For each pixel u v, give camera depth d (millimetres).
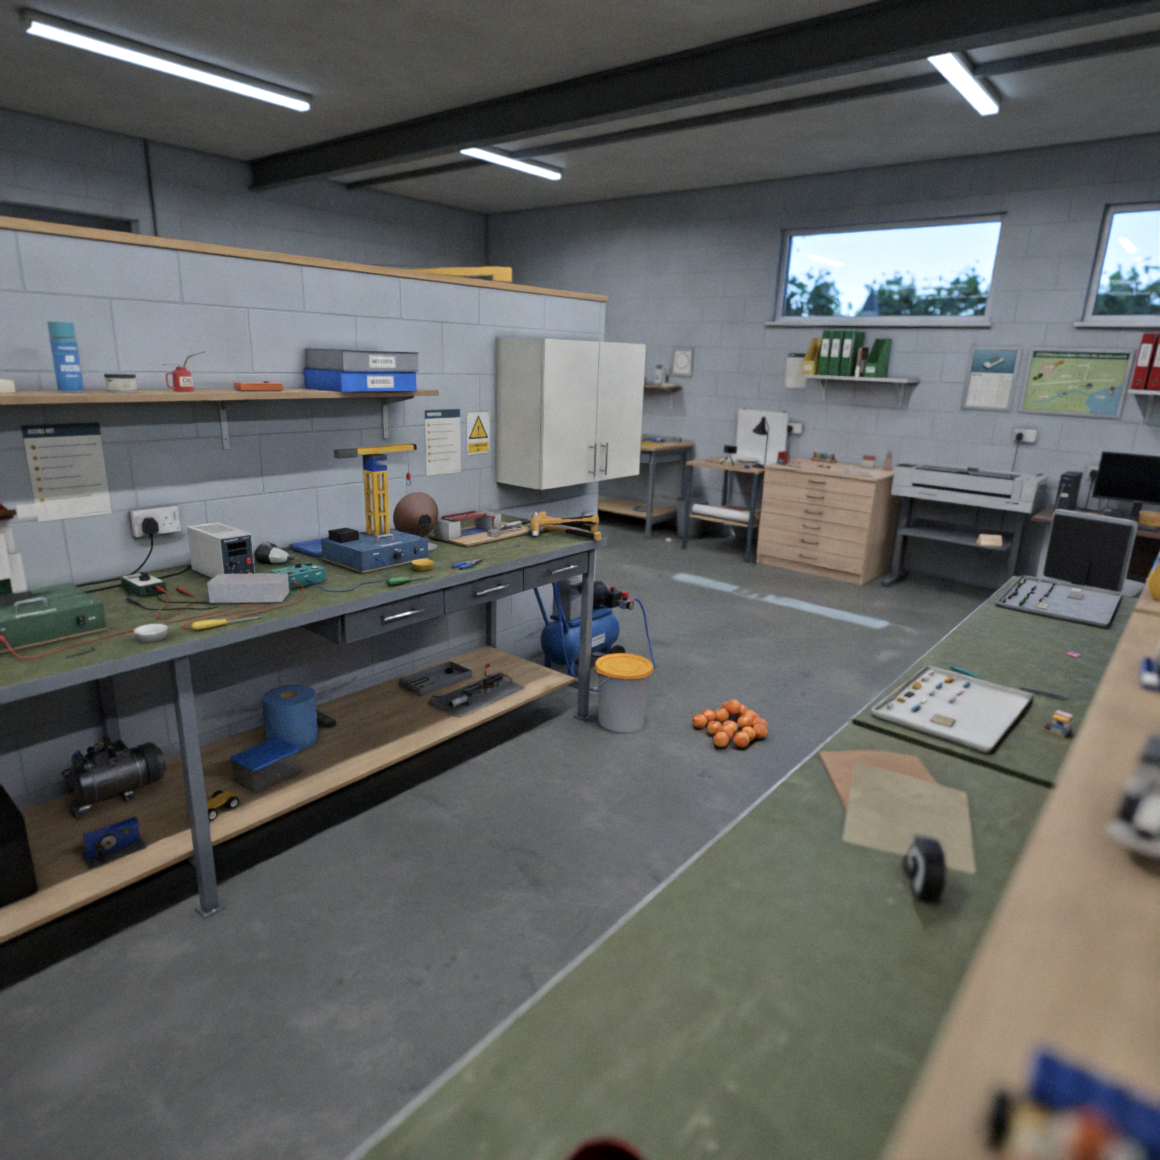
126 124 5630
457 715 3211
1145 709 1001
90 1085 1783
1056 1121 400
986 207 5628
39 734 2507
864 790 1521
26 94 5014
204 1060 1856
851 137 5293
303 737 2898
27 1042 1886
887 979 1063
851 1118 865
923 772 1599
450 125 5101
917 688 2012
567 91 4464
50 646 1995
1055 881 656
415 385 3058
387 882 2498
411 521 3049
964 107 4604
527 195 7634
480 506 3824
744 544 7292
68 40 3868
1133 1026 513
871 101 4559
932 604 5651
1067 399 5540
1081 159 5220
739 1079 907
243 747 2910
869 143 5420
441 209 8271
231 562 2546
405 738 3022
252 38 3957
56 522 2418
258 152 6312
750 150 5712
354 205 7488
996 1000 530
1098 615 2692
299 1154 1648
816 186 6369
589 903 2436
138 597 2399
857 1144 836
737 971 1067
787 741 3526
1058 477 5676
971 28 3157
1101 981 550
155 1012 1983
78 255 2317
